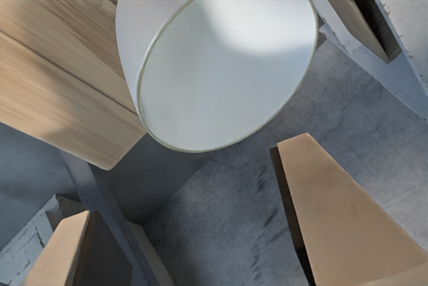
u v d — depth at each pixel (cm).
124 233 72.5
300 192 9.5
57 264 10.5
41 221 130.5
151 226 168.2
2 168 128.6
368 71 139.1
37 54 24.7
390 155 134.3
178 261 158.0
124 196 156.9
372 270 7.3
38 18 23.6
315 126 148.8
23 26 23.5
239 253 147.9
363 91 144.6
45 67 25.3
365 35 122.0
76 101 27.5
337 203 8.8
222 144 24.3
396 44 126.9
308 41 23.1
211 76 26.2
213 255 152.2
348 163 139.7
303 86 155.6
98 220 11.8
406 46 85.6
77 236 11.2
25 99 25.9
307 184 9.6
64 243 11.2
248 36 25.7
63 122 27.9
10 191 134.3
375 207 8.4
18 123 26.6
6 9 22.7
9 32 23.4
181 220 162.6
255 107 25.1
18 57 24.3
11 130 123.0
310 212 8.9
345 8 116.0
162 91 25.0
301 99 154.4
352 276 7.3
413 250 7.3
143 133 31.3
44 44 24.6
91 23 25.1
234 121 25.0
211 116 25.1
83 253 10.8
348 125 143.5
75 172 81.3
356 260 7.6
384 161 134.6
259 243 145.6
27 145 127.9
